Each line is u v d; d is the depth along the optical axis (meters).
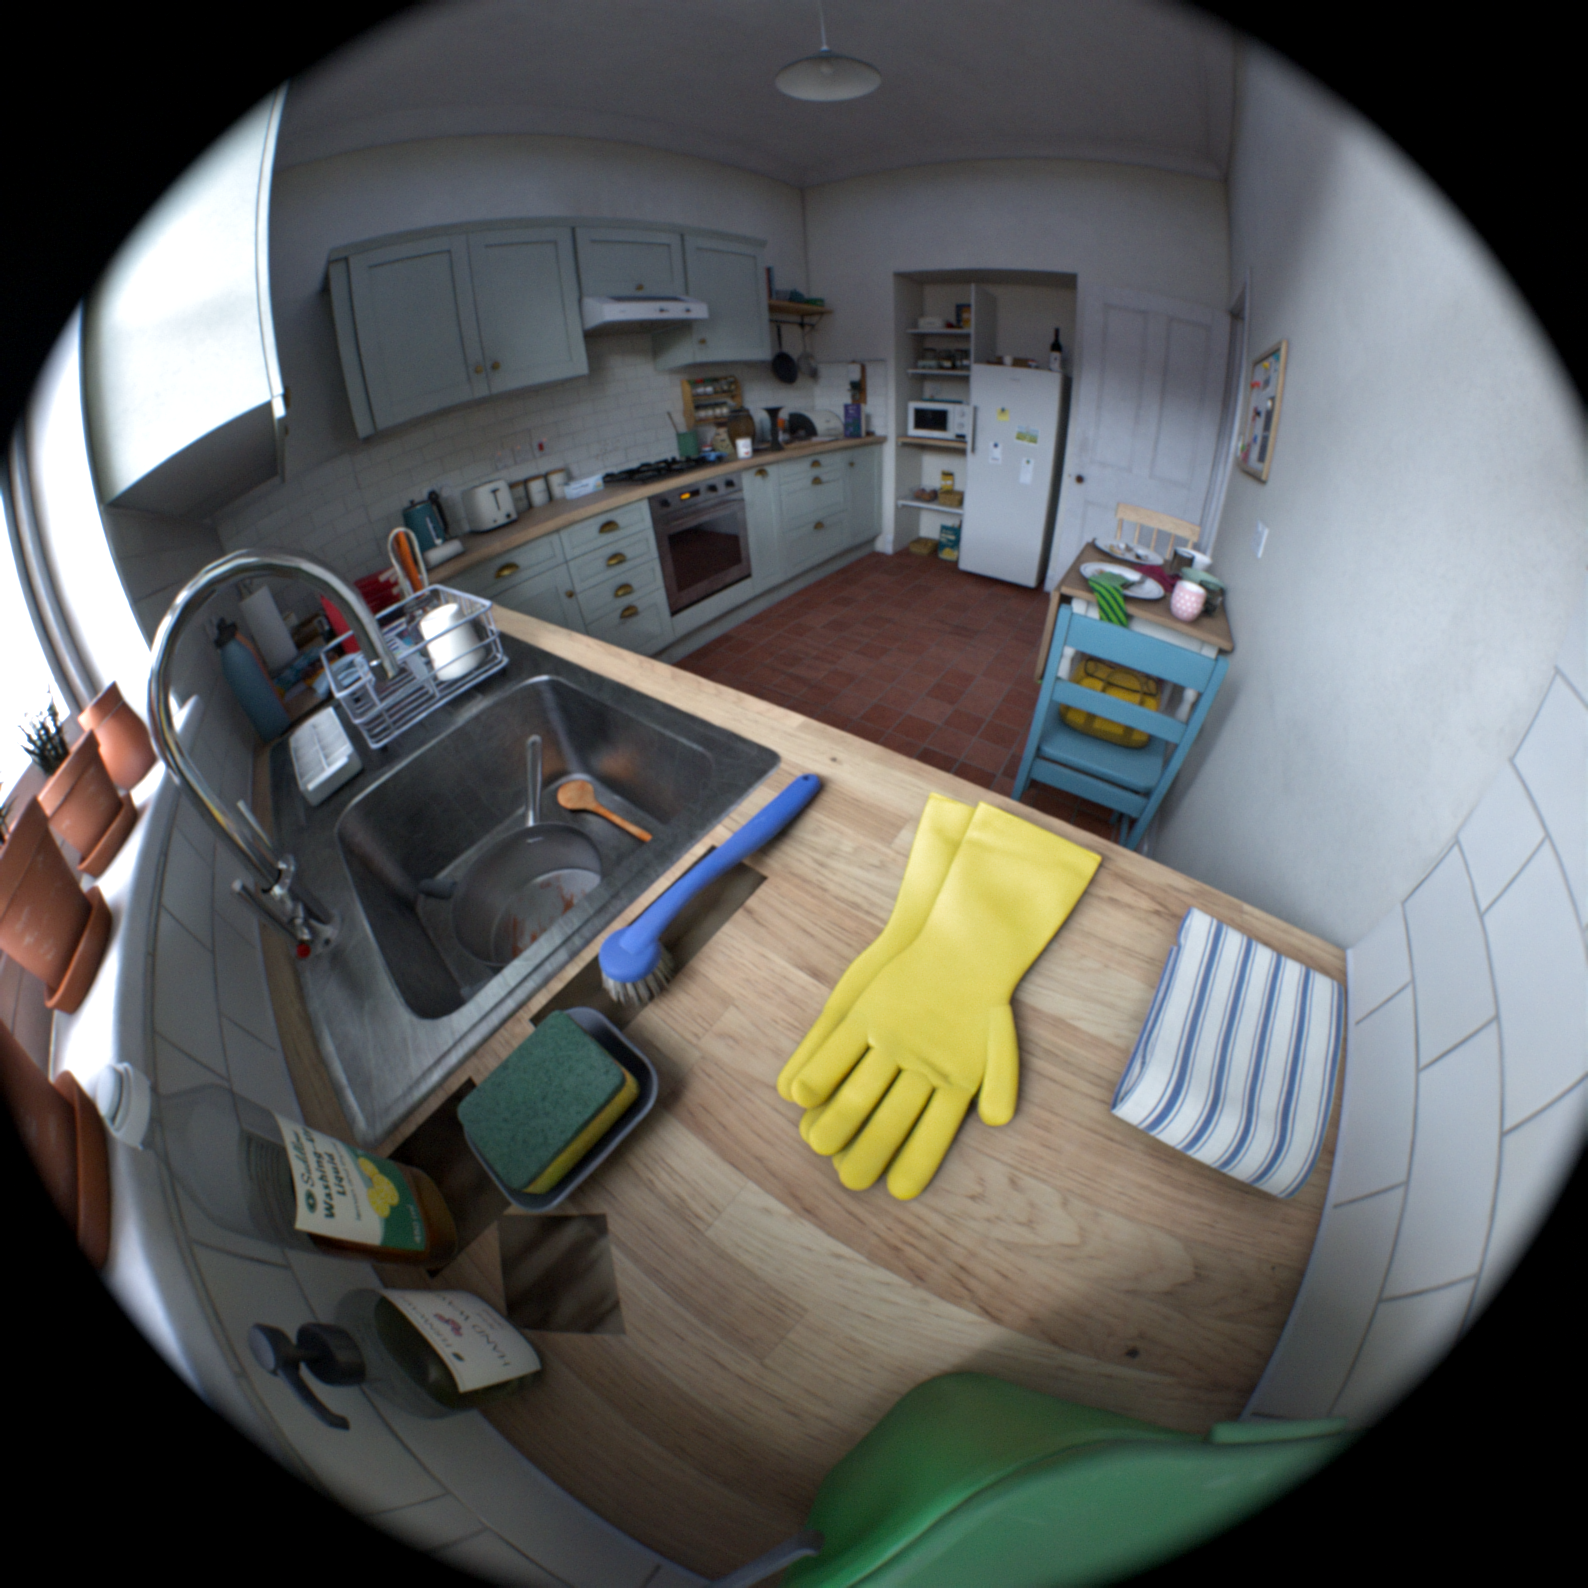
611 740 0.624
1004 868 0.354
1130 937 0.314
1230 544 1.252
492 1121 0.202
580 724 0.664
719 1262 0.187
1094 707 0.992
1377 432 0.274
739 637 2.669
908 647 2.486
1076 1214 0.187
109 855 0.136
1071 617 0.900
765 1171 0.227
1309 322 0.410
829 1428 0.110
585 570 1.817
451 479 1.595
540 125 0.760
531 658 0.691
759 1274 0.182
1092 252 1.514
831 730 0.513
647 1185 0.219
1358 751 0.342
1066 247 1.573
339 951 0.320
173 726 0.174
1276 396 0.684
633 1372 0.132
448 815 0.594
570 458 2.007
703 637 2.606
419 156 0.535
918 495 3.345
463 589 1.433
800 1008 0.302
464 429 1.528
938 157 1.460
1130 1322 0.128
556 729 0.694
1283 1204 0.145
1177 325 1.485
